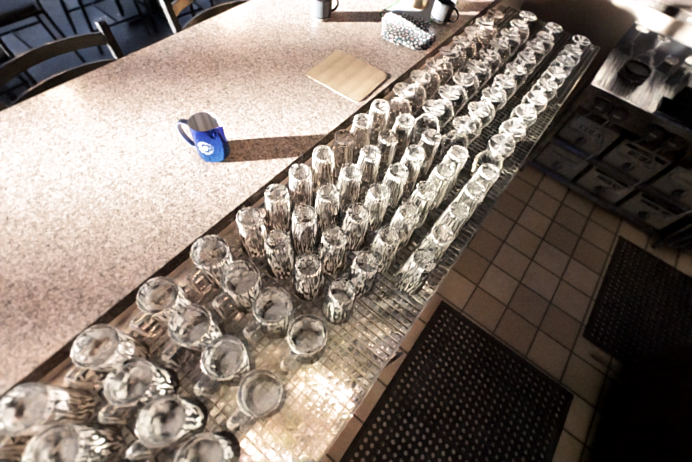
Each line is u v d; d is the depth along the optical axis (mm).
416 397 1662
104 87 1047
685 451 1211
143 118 998
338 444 1534
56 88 1023
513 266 2113
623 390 1649
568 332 1928
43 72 2544
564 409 1706
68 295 720
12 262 743
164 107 1030
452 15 1505
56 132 938
